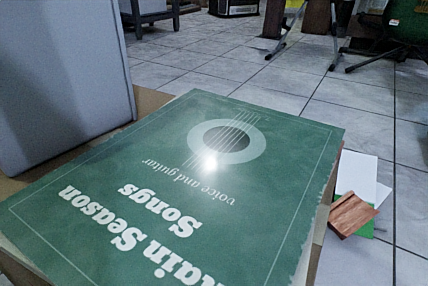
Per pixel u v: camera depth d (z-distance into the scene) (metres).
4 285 0.440
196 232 0.180
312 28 2.017
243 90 1.122
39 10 0.232
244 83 1.192
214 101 0.350
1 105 0.237
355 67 1.283
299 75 1.279
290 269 0.159
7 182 0.267
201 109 0.331
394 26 1.177
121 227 0.183
